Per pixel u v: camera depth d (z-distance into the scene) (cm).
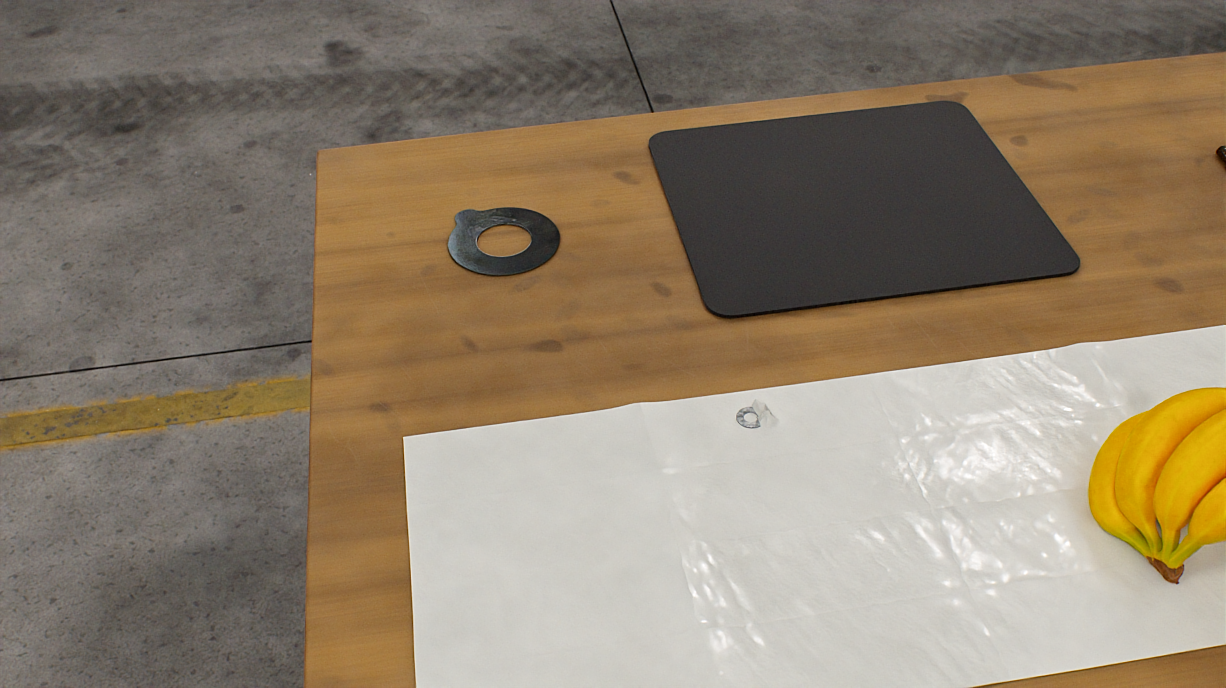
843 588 79.8
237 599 177.0
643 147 120.4
